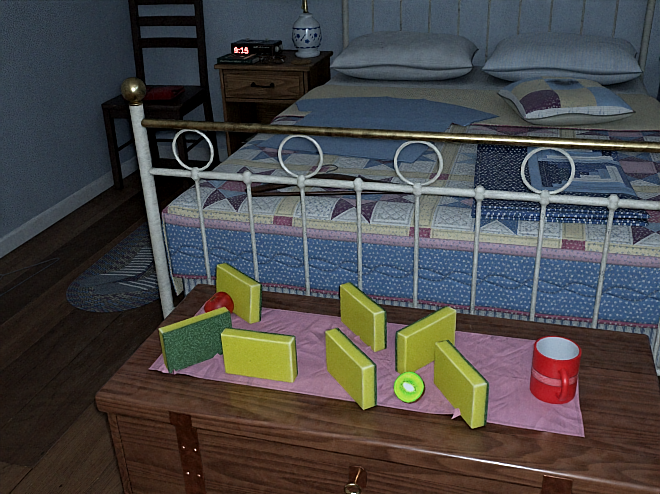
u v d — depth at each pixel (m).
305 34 3.353
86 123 3.478
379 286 1.771
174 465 1.353
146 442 1.347
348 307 1.458
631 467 1.094
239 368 1.338
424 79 3.013
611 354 1.367
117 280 2.738
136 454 1.371
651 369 1.319
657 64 3.176
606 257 1.517
